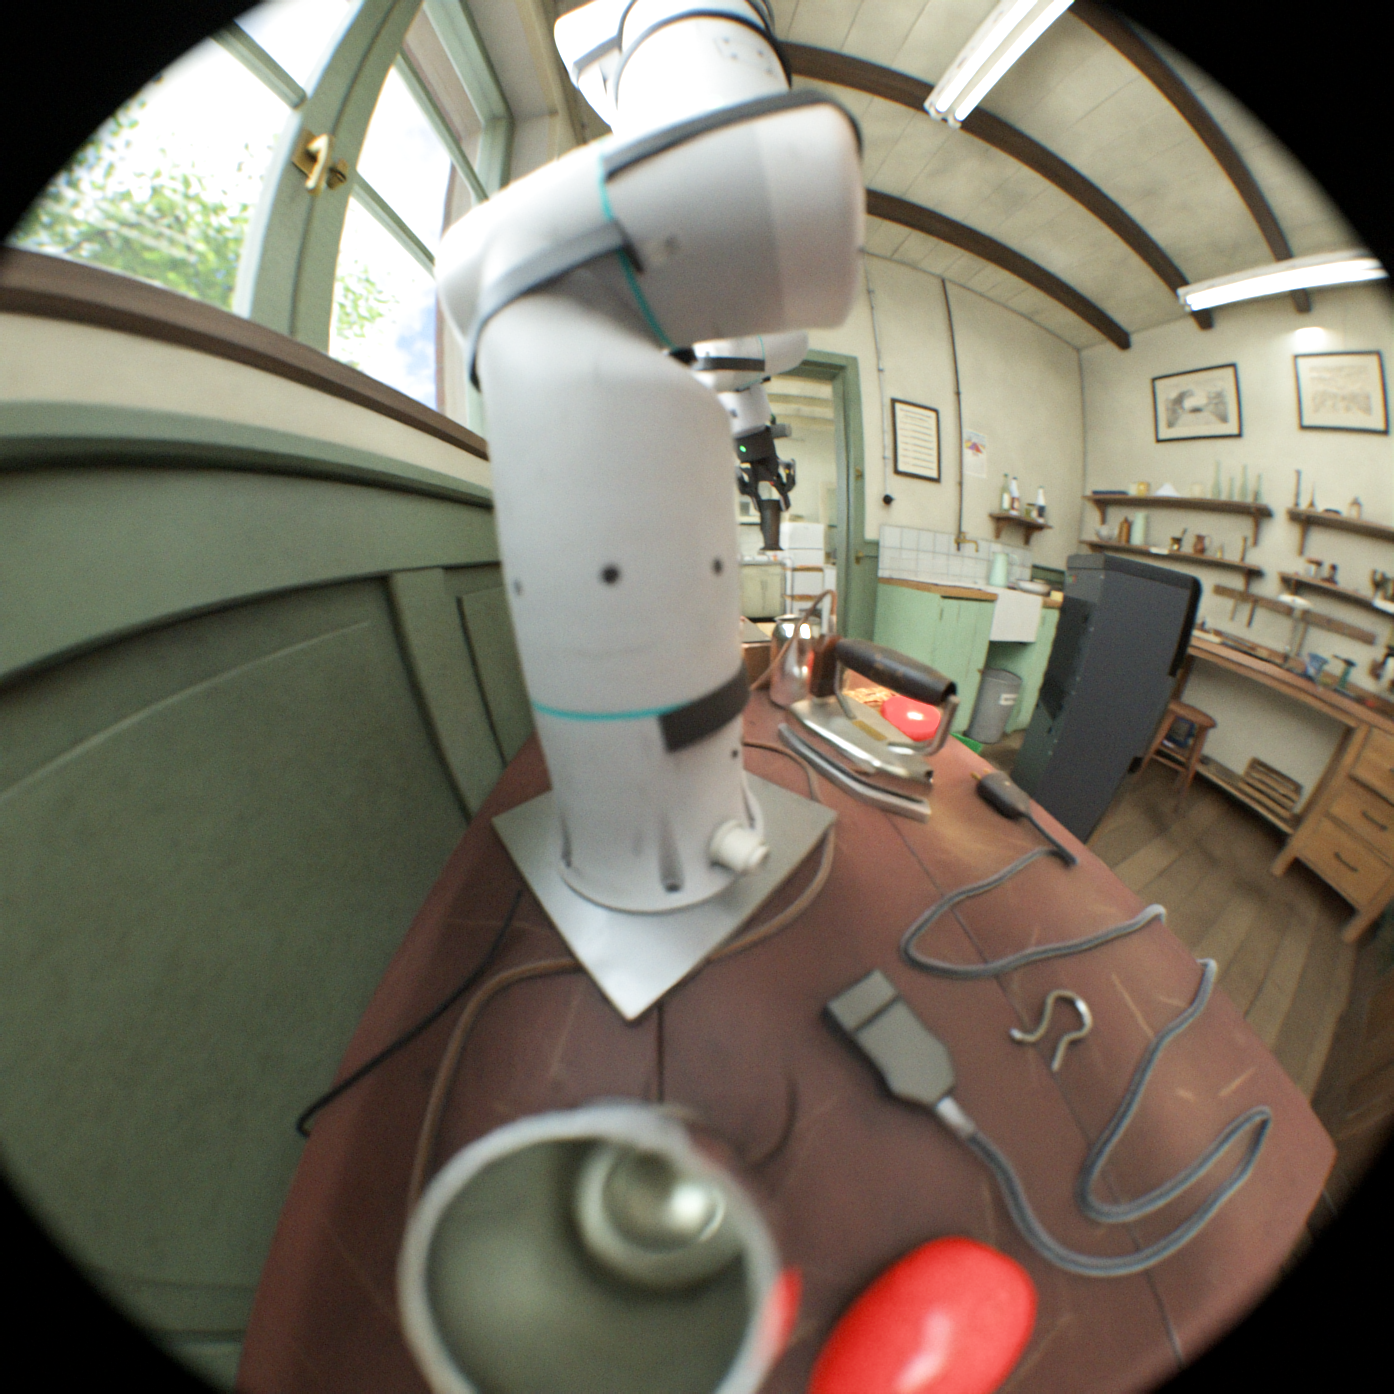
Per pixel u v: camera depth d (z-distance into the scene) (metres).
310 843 0.139
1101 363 0.791
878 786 0.254
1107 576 0.445
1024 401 1.196
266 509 0.102
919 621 1.466
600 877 0.184
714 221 0.055
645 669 0.138
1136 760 0.486
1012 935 0.132
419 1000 0.124
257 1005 0.070
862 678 0.527
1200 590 0.279
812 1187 0.057
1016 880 0.163
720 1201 0.056
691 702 0.150
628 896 0.180
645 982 0.142
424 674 0.272
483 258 0.066
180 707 0.068
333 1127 0.051
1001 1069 0.074
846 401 1.360
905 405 1.316
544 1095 0.094
